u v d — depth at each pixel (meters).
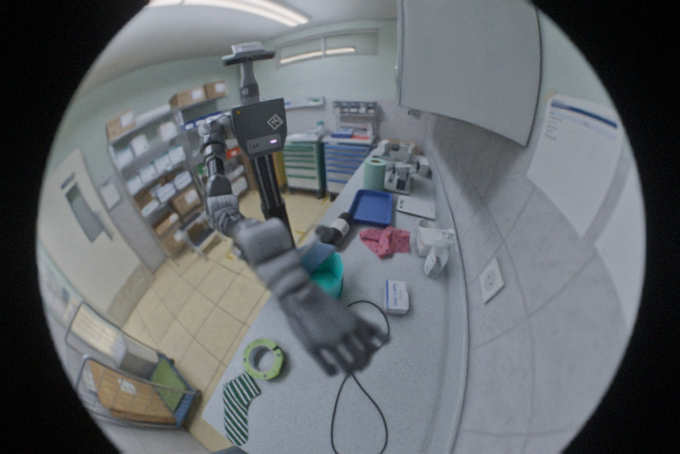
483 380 0.213
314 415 0.299
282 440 0.237
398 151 1.442
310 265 0.573
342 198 0.998
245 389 0.327
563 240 0.125
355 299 0.551
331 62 1.586
